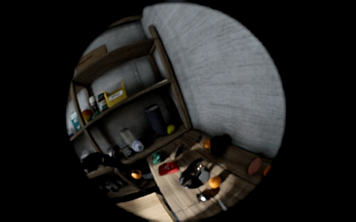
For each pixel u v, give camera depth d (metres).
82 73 0.264
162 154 0.531
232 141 0.391
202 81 0.415
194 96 0.533
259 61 0.126
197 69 0.399
